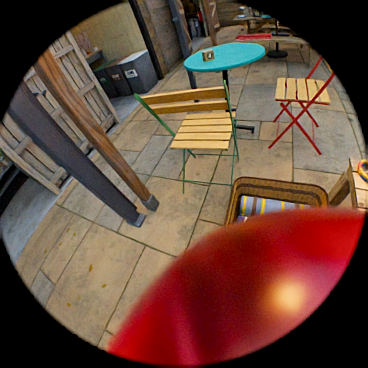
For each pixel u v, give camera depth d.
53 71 0.521
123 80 2.840
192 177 1.429
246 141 1.518
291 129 1.462
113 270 1.107
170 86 2.825
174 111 0.823
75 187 1.803
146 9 2.402
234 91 2.146
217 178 1.351
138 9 2.218
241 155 1.431
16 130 1.329
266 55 2.693
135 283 1.017
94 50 2.903
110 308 0.951
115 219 1.376
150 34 2.672
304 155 1.253
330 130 1.326
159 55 3.015
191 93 0.661
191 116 1.171
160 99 0.737
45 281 1.170
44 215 1.665
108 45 2.907
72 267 1.198
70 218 1.526
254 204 0.973
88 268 1.162
